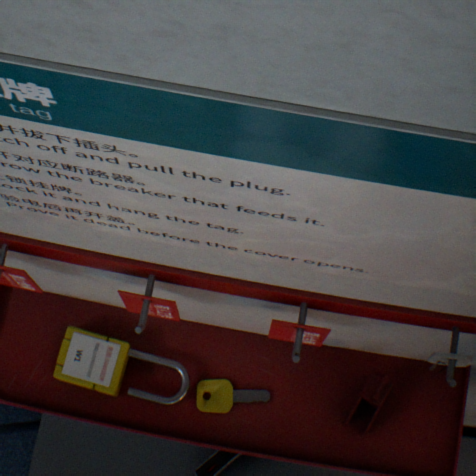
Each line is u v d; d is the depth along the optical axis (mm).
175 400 664
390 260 428
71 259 557
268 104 294
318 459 657
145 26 266
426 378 679
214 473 916
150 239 476
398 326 581
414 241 394
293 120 298
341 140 306
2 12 276
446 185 326
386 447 659
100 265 555
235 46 266
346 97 283
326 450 659
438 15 230
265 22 250
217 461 921
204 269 529
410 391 675
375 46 250
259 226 415
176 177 374
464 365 536
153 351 691
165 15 258
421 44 245
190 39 268
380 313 534
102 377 665
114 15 264
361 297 523
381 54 254
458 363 534
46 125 349
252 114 300
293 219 396
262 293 539
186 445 1063
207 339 695
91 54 291
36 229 522
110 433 1070
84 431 1071
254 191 371
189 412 673
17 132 363
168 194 397
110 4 258
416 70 258
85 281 637
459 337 583
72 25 275
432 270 432
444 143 292
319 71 271
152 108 312
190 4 249
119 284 621
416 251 407
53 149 373
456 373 680
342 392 677
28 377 684
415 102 277
